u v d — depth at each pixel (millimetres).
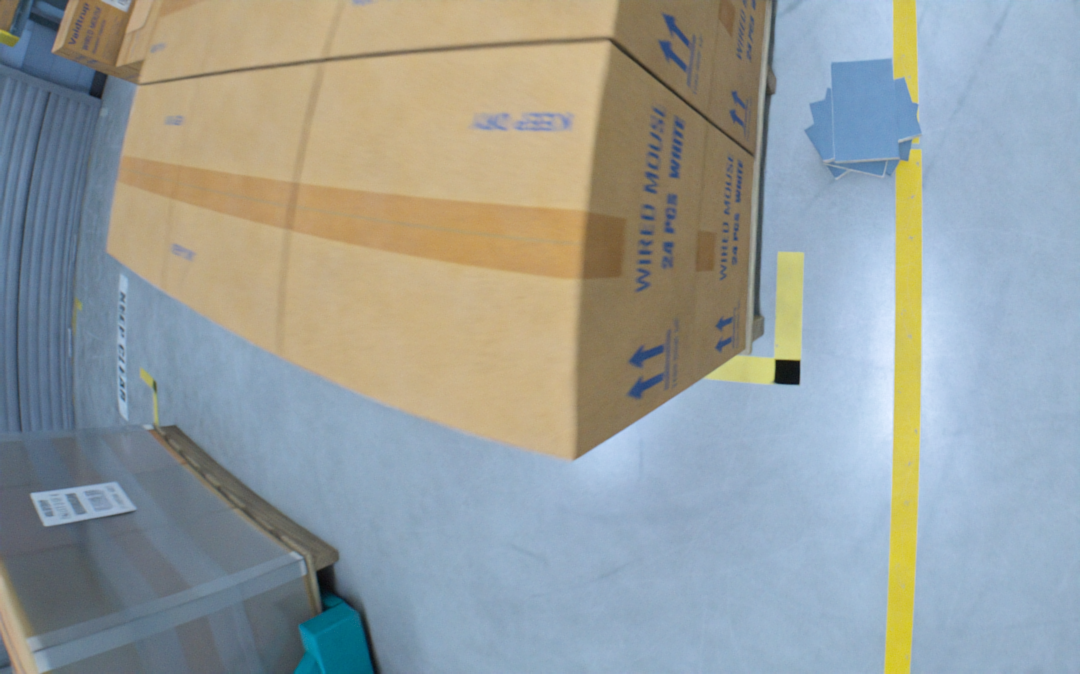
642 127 443
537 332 324
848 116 856
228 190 376
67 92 1044
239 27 441
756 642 716
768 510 795
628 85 415
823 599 740
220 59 432
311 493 790
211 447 808
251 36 433
